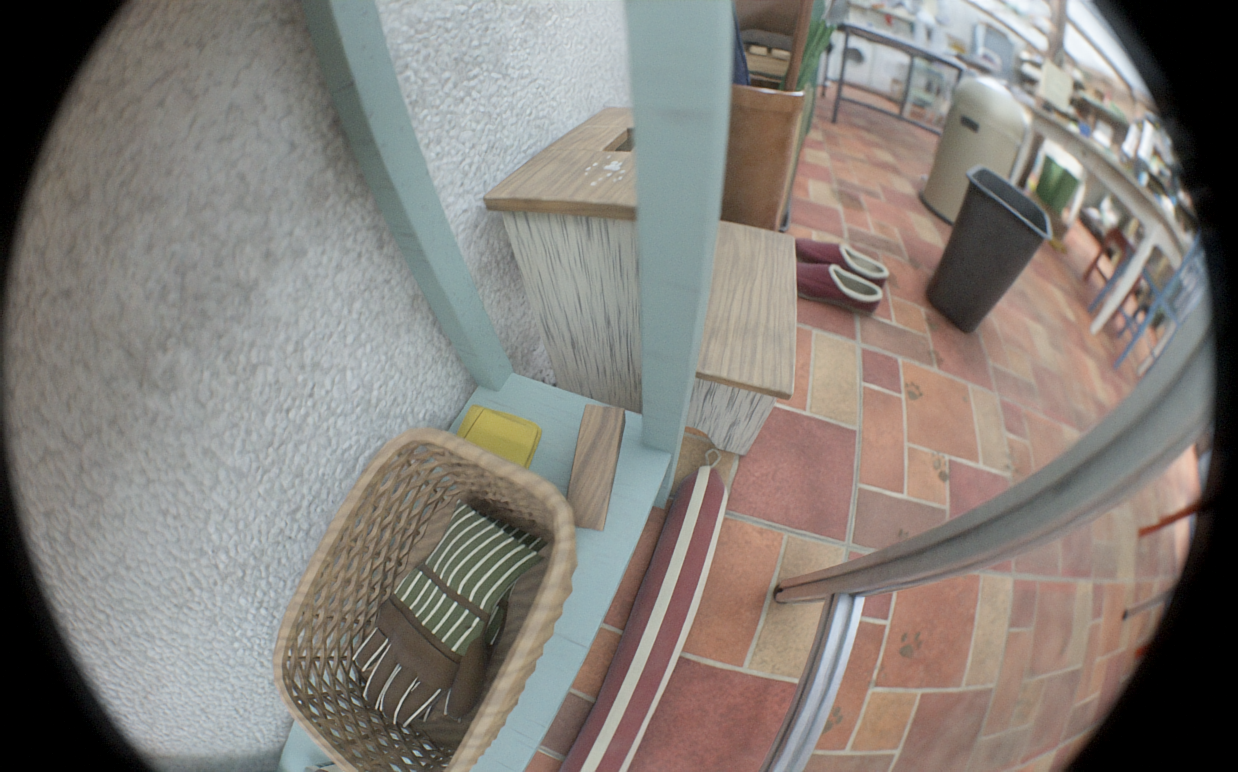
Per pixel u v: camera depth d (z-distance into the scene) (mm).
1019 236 409
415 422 358
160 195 78
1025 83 1726
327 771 108
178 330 115
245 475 177
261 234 158
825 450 559
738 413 484
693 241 165
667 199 153
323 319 227
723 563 474
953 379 602
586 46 404
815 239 929
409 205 230
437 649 205
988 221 471
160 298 98
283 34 99
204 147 94
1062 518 61
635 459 360
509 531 302
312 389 231
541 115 388
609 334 450
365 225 238
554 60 361
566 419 394
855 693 309
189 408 129
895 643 339
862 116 2050
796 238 867
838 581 271
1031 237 380
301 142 158
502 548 267
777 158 580
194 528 128
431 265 272
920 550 173
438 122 261
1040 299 732
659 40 96
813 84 1323
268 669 168
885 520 465
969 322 644
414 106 230
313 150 169
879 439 554
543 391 419
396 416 330
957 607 336
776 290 490
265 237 161
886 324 715
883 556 213
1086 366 524
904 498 480
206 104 80
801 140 743
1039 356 592
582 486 333
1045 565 294
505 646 251
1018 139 558
